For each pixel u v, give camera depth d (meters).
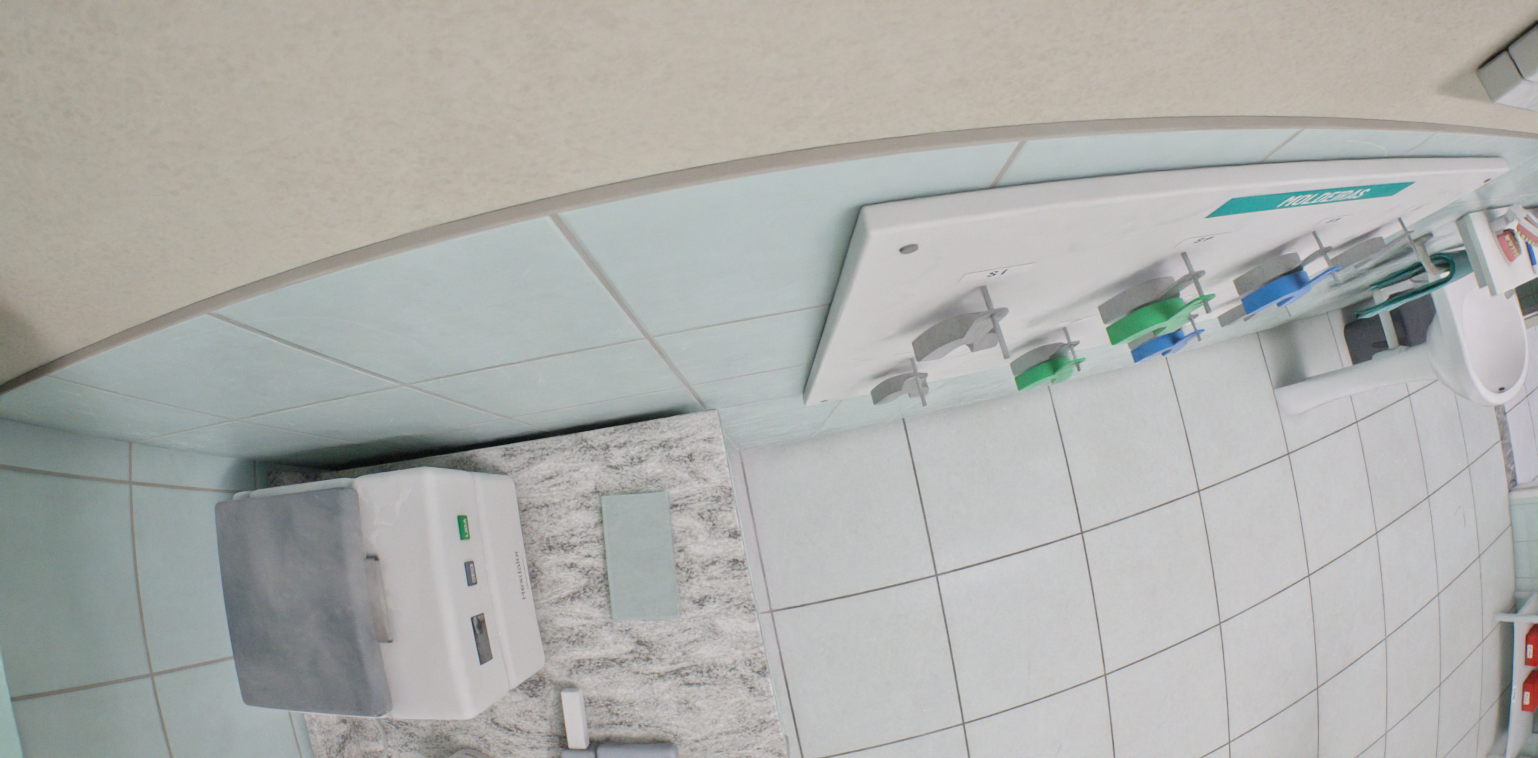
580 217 0.235
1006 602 1.484
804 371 0.656
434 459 0.687
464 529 0.509
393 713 0.419
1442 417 1.601
